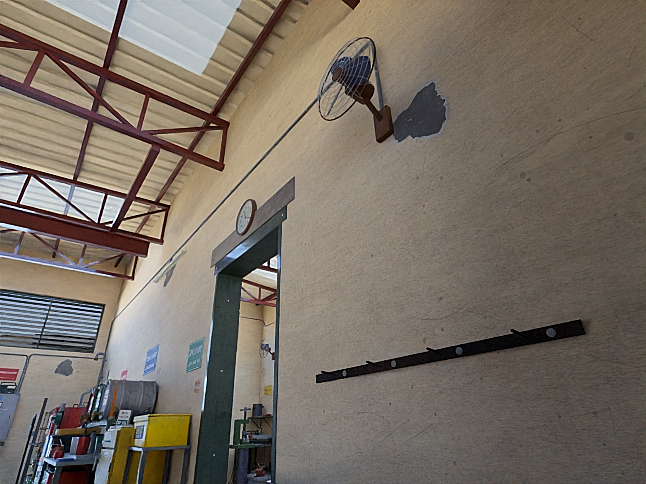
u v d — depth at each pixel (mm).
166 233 5566
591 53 1156
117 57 3570
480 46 1530
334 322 1825
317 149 2433
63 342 6987
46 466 3960
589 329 972
